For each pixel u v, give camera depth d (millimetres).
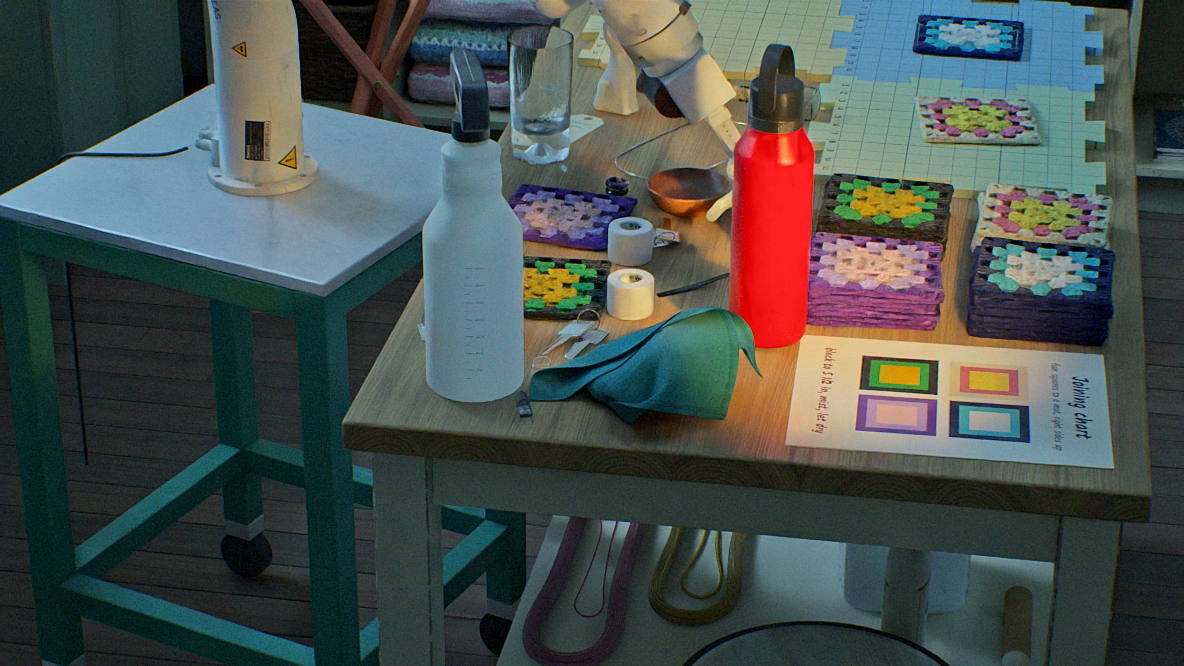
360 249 2658
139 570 3396
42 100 4045
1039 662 2823
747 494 2199
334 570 2740
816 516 2196
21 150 4093
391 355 2305
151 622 2921
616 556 3021
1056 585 2168
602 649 2809
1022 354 2312
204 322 4076
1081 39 3052
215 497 3572
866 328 2361
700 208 2574
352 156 2889
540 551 3030
